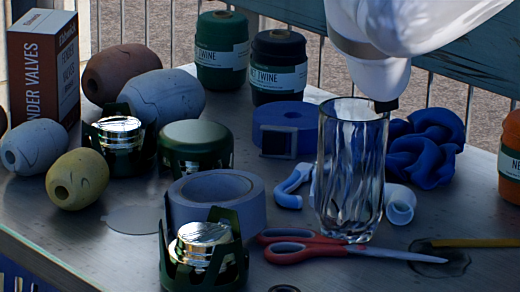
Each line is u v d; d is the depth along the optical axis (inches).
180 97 65.18
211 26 71.74
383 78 39.26
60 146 61.42
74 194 56.75
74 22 66.23
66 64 65.45
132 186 60.87
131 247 54.99
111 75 68.00
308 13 74.64
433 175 62.30
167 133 60.19
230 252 50.10
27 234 55.83
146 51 69.85
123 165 61.20
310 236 56.01
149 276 52.62
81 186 56.83
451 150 62.67
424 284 52.71
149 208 58.59
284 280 52.66
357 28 37.60
